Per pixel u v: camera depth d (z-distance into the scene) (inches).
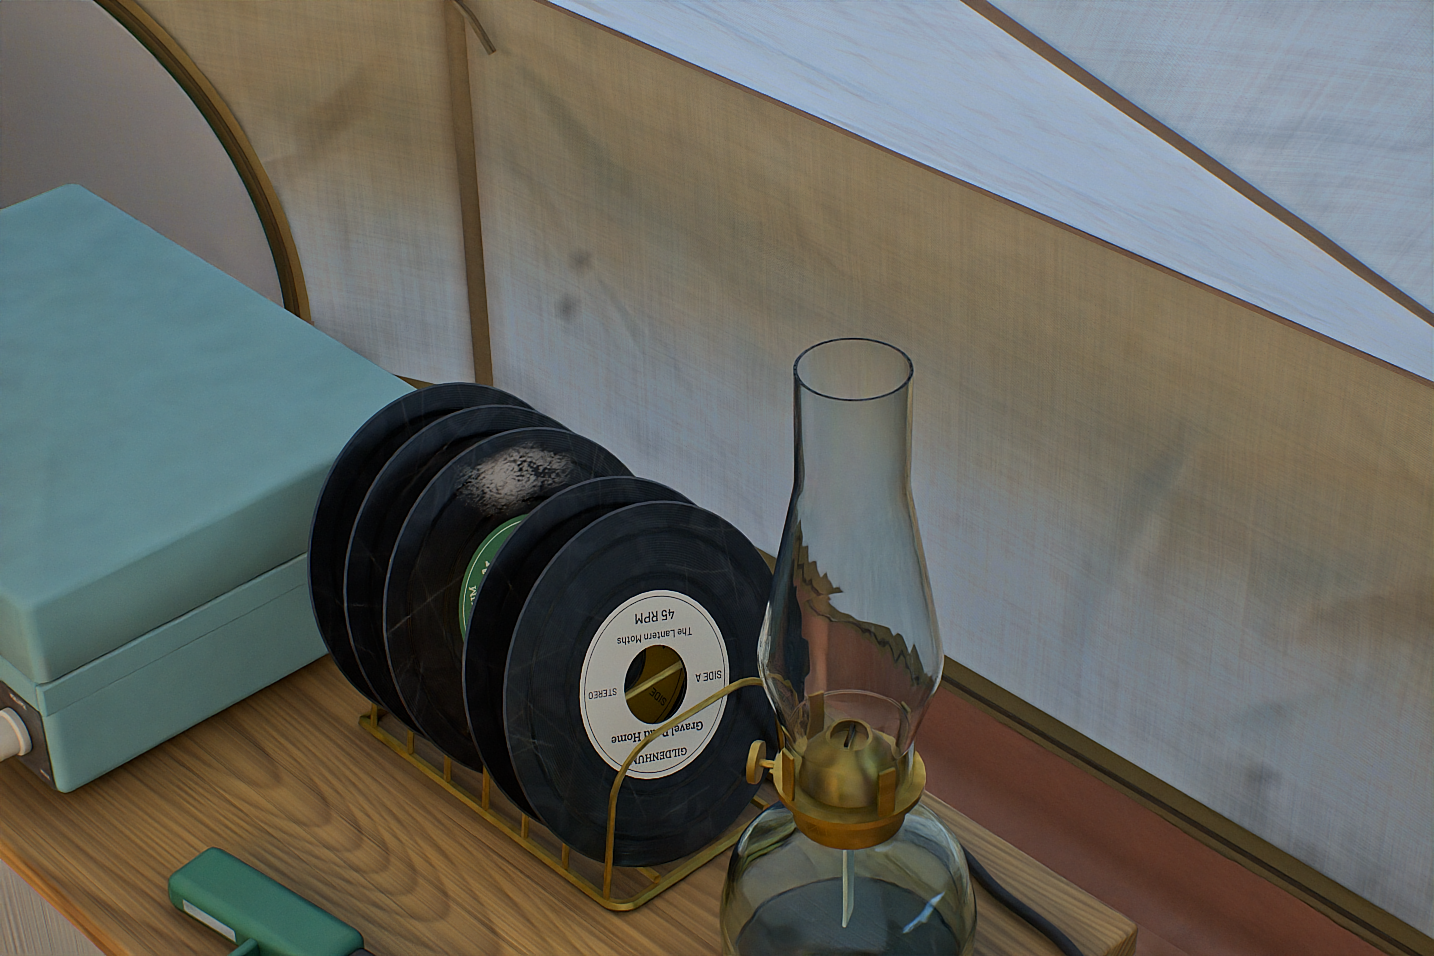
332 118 97.56
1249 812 80.28
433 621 50.88
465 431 52.39
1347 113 47.10
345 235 100.32
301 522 53.90
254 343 57.56
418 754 53.85
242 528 52.84
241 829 52.08
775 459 90.34
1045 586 83.11
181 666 53.18
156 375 56.56
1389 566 72.06
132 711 52.74
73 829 52.18
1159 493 77.45
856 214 82.06
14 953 59.82
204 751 54.06
